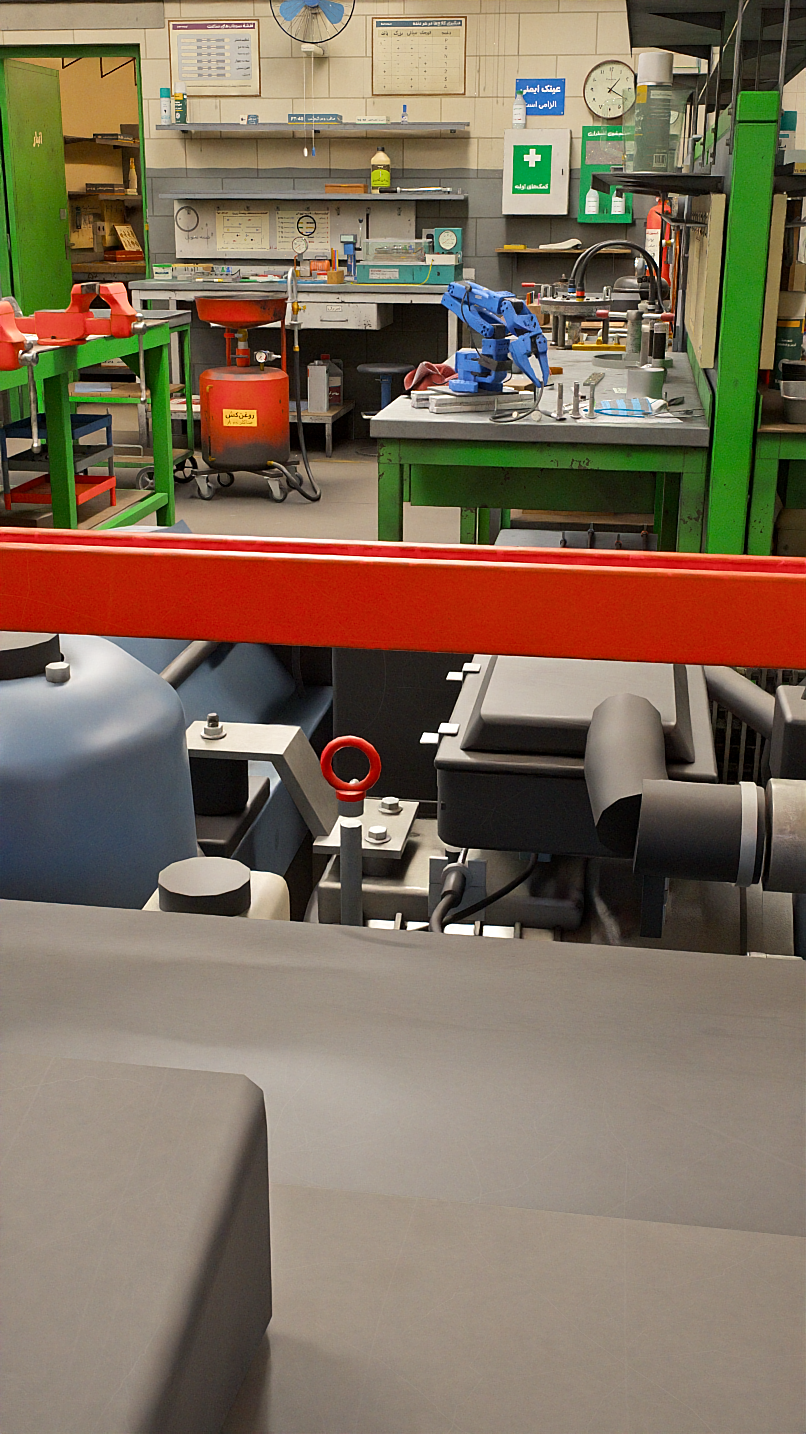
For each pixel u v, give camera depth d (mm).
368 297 7567
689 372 3639
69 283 9427
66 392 4635
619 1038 462
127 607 666
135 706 998
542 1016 482
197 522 6252
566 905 1179
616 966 551
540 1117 404
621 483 3098
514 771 1068
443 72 7810
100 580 664
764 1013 497
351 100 7930
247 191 8125
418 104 7885
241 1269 277
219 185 8175
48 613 673
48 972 510
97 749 956
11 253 8629
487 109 7840
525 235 8010
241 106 8026
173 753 1019
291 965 533
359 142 7991
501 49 7738
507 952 565
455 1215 363
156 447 5683
